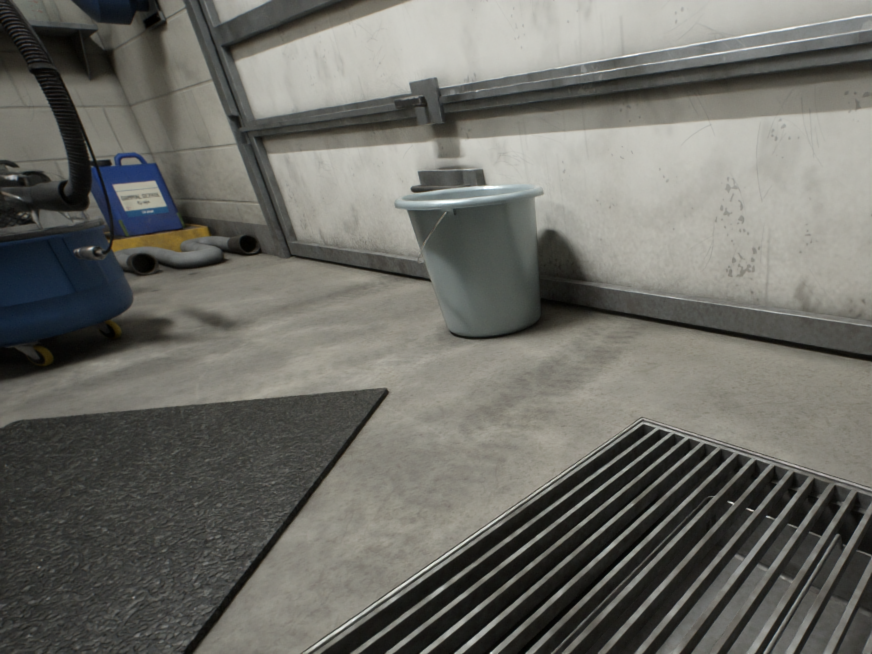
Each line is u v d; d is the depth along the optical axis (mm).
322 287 1597
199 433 776
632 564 514
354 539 556
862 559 584
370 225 1683
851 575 602
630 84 919
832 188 815
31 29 928
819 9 731
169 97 2141
